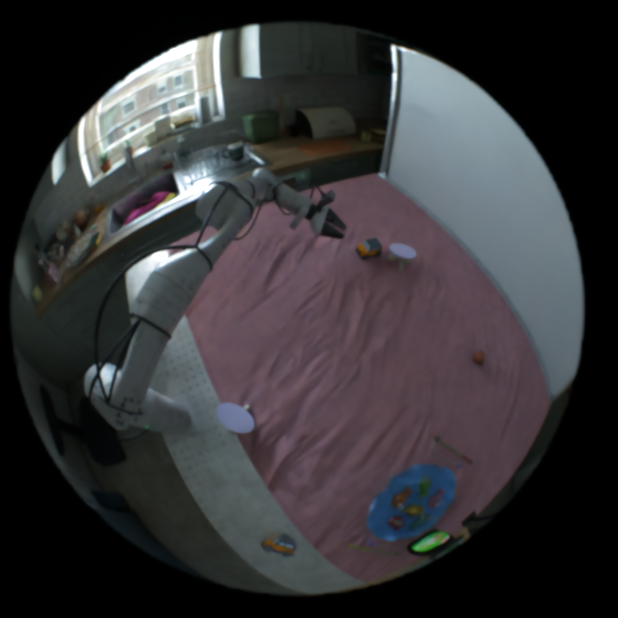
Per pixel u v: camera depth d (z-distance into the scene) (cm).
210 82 100.8
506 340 67.4
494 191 61.9
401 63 49.8
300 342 70.1
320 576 31.4
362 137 129.7
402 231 92.1
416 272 81.9
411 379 63.7
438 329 70.9
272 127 123.2
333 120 128.5
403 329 71.3
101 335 130.4
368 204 100.2
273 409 61.0
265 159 117.7
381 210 98.4
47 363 101.7
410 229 92.9
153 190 122.3
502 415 54.1
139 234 97.6
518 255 64.1
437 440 51.8
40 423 56.2
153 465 120.4
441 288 78.5
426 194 97.4
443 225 95.6
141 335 33.6
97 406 28.3
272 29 42.4
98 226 100.9
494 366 63.2
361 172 146.5
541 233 46.8
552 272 46.9
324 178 138.3
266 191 73.6
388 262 83.9
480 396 58.9
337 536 41.9
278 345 69.7
